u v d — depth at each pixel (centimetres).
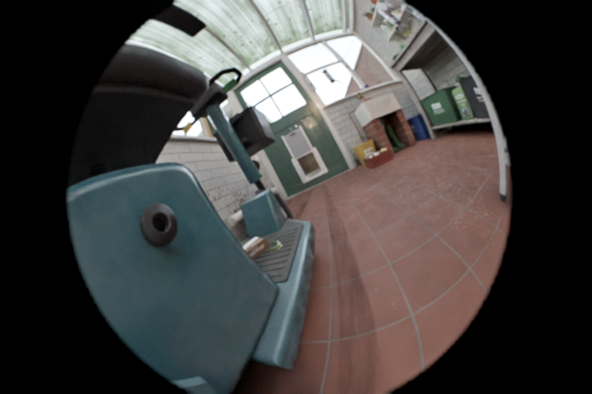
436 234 19.8
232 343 7.0
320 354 11.8
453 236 14.6
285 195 191.8
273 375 8.4
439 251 15.7
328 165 174.9
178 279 7.3
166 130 16.9
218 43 84.0
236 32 78.2
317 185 178.3
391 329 10.1
